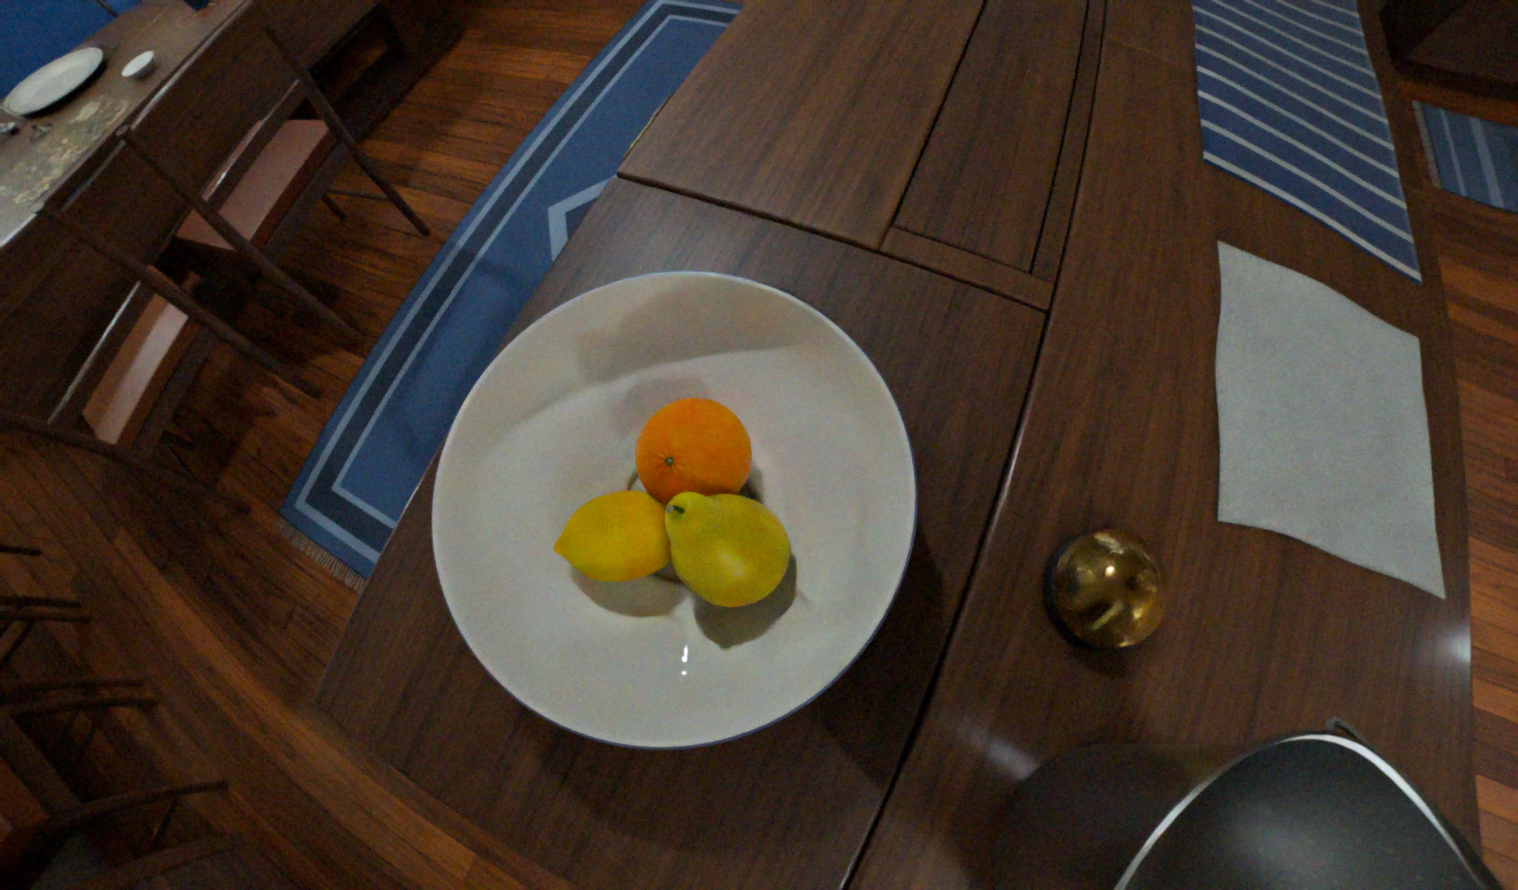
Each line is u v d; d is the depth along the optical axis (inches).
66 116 42.09
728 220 20.06
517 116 72.22
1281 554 14.79
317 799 44.51
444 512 13.35
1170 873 12.00
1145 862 12.24
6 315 26.79
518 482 15.29
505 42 79.19
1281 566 14.67
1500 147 63.24
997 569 15.48
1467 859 6.02
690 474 13.80
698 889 13.16
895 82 22.12
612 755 14.48
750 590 13.17
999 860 12.19
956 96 21.69
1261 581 14.61
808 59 22.90
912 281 18.74
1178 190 19.60
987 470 16.44
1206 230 18.91
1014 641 14.79
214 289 65.71
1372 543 14.36
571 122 70.42
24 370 38.41
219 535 54.47
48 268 27.89
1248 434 16.06
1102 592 13.28
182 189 34.66
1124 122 20.93
